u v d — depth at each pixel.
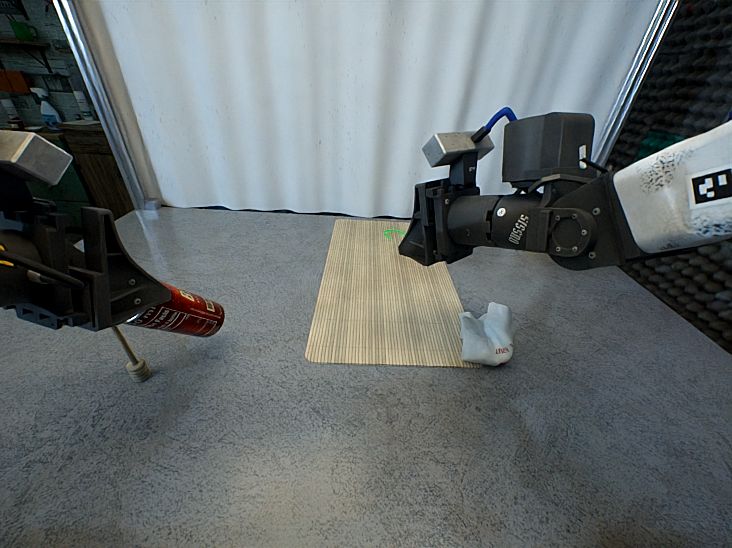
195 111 0.768
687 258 1.201
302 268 0.651
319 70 0.717
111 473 0.309
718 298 1.081
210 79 0.713
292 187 0.868
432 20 0.662
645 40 0.666
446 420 0.380
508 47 0.692
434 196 0.329
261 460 0.328
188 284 0.579
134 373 0.388
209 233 0.758
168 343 0.456
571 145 0.242
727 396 0.438
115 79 0.721
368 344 0.475
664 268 1.295
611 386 0.440
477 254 0.753
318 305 0.546
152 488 0.301
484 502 0.309
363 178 0.844
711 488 0.333
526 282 0.660
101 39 0.678
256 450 0.337
